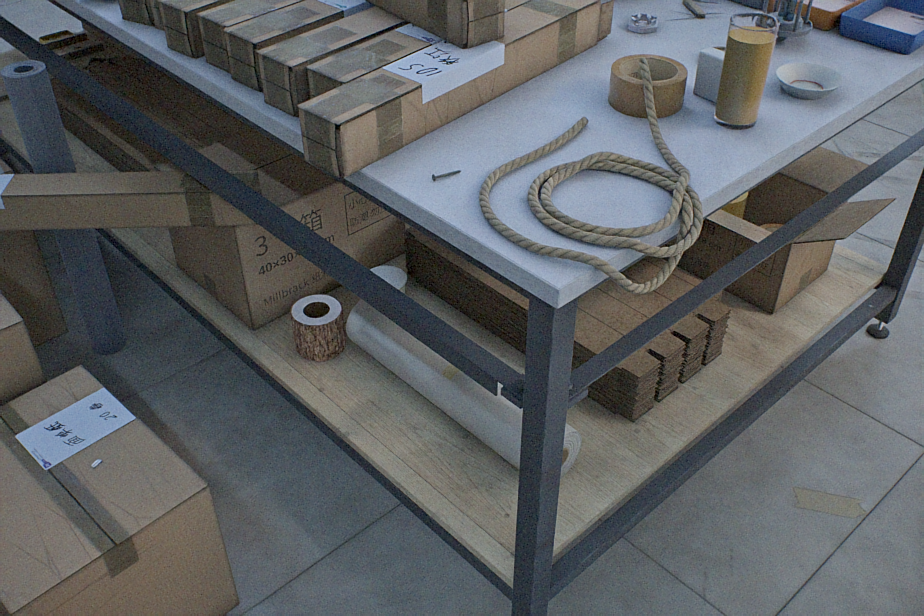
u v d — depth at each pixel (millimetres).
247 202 1494
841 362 2000
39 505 1316
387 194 1120
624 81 1237
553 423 1129
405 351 1648
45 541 1267
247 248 1725
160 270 1997
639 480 1538
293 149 1305
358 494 1715
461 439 1606
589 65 1388
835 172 1928
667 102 1241
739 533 1644
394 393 1696
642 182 1121
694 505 1694
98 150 2380
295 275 1843
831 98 1299
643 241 1032
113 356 2019
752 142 1199
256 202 1494
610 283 1772
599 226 1025
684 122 1243
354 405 1672
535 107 1279
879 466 1767
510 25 1316
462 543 1450
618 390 1618
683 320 1684
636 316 1693
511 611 1410
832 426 1850
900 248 1926
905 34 1397
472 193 1102
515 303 1728
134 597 1333
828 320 1860
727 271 1344
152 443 1409
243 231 1699
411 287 1948
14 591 1205
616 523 1485
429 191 1106
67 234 1823
